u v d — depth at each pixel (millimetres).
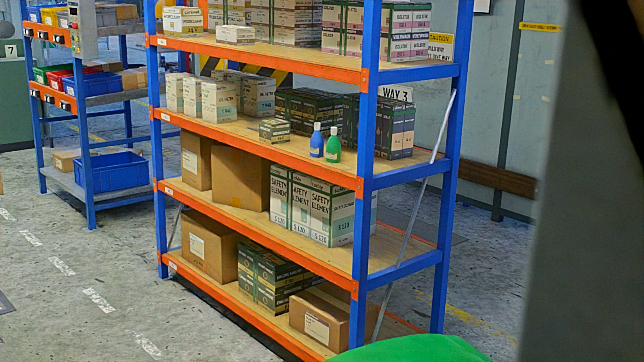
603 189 143
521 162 4099
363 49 1958
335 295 2655
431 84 4537
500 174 4195
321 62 2174
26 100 5659
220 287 2993
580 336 154
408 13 2221
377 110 2321
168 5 9713
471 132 4351
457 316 3091
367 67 1959
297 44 2595
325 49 2454
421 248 2490
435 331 2578
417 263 2379
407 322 2733
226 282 3022
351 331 2251
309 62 2174
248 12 2904
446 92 4450
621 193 140
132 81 4036
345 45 2368
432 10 4414
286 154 2361
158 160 3194
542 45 3845
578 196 148
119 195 4105
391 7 2171
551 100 149
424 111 4630
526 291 164
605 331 149
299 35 2590
